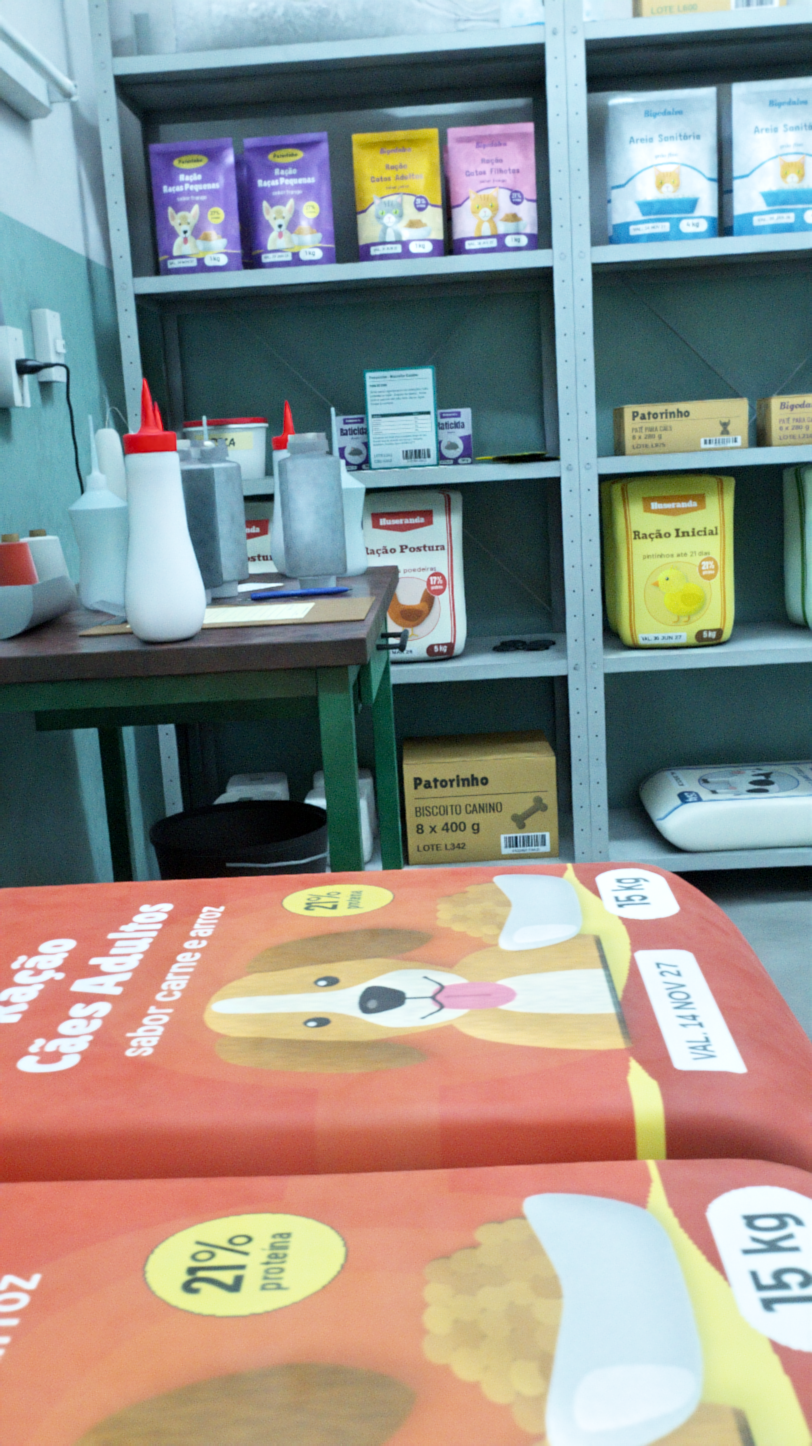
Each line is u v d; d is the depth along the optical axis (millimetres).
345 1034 832
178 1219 639
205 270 2721
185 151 2711
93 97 2796
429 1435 489
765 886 2986
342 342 3090
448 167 2842
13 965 984
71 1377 532
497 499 3147
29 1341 556
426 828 2876
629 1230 608
